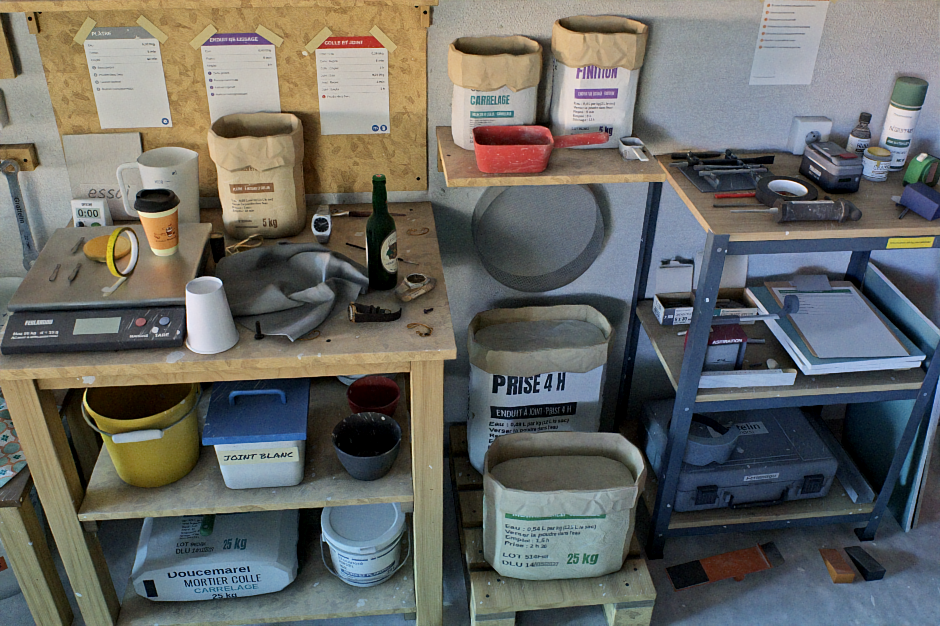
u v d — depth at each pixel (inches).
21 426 58.04
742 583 80.50
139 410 69.08
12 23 65.07
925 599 79.08
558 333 79.50
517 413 78.92
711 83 74.26
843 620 77.01
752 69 73.94
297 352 56.91
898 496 86.32
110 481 66.02
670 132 76.36
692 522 80.82
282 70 69.02
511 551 71.33
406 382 84.39
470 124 67.39
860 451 93.41
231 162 65.92
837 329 76.45
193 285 56.12
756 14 71.34
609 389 91.80
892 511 88.19
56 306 56.99
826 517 82.72
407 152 74.08
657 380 91.88
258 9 66.23
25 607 76.21
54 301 57.08
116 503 64.06
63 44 65.90
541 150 63.96
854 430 94.03
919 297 89.82
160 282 59.46
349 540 71.40
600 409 82.56
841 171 69.20
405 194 76.77
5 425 69.45
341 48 68.57
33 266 61.00
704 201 68.49
